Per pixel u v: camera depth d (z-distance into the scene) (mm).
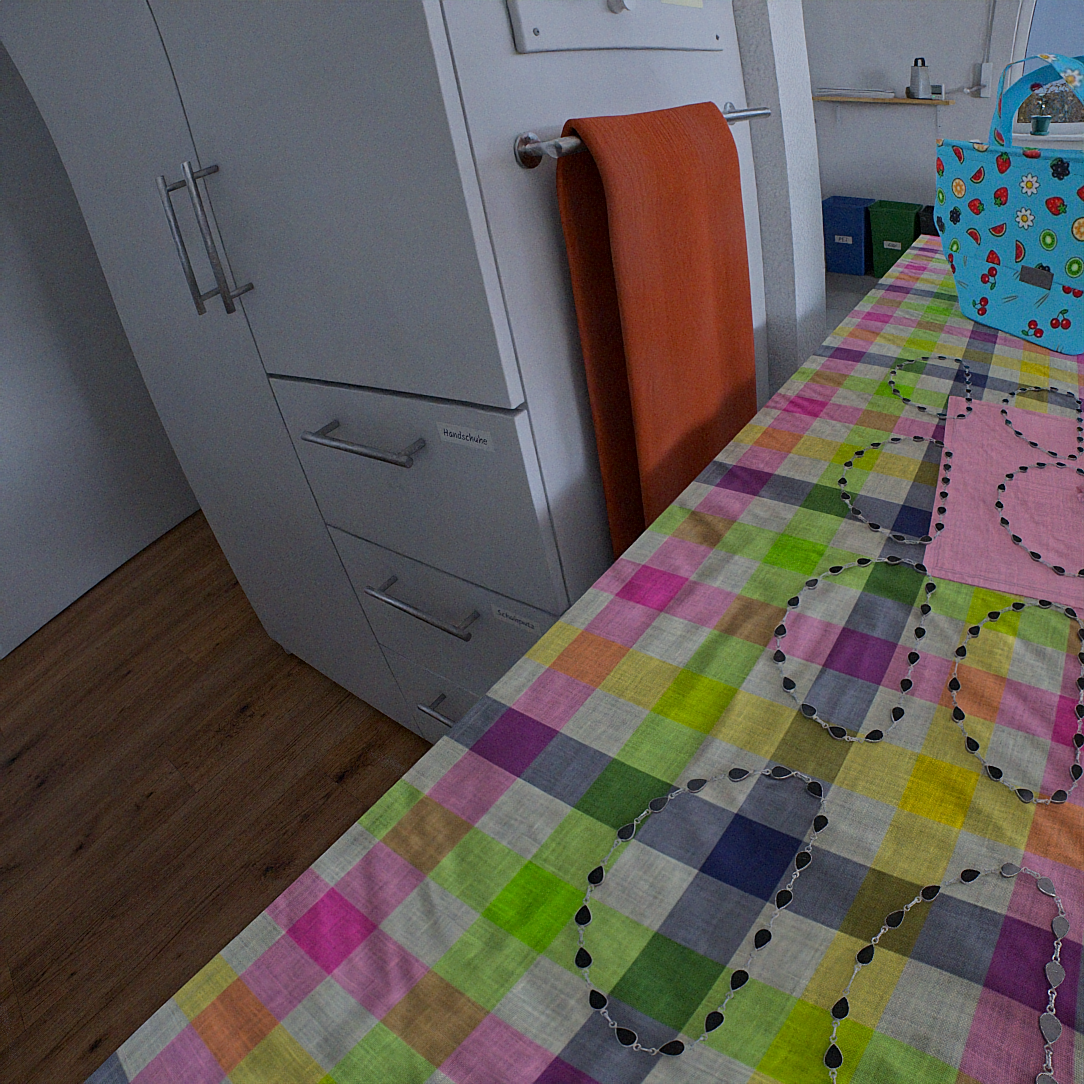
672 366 668
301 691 1571
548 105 527
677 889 323
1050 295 746
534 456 646
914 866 300
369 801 1286
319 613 1262
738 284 731
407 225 547
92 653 1826
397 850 367
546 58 506
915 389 708
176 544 2276
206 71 573
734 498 594
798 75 807
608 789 382
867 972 260
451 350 608
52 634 1950
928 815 321
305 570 1176
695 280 644
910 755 356
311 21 459
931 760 349
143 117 697
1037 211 721
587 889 330
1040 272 749
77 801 1341
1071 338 727
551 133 540
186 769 1405
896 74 2835
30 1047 877
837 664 424
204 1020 279
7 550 1834
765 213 897
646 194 549
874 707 390
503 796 389
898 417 663
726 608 486
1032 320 776
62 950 1016
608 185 507
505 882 342
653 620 489
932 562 480
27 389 1774
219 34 528
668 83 652
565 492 696
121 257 979
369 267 608
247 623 1824
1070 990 225
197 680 1657
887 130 3071
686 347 675
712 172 630
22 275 1653
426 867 356
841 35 2870
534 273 576
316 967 307
